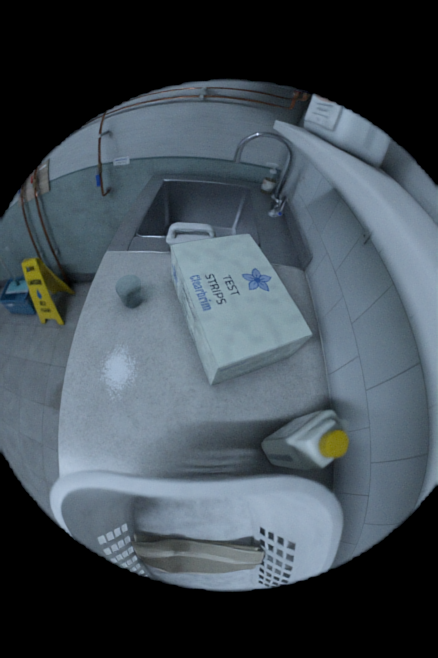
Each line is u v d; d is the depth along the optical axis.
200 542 0.291
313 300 0.625
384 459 0.277
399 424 0.268
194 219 1.068
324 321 0.563
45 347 1.267
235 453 0.412
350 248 0.443
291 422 0.418
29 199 0.685
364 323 0.402
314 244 0.619
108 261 0.573
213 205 0.997
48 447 0.961
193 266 0.452
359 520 0.260
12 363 1.120
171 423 0.419
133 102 0.384
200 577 0.231
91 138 0.537
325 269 0.561
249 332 0.403
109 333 0.479
